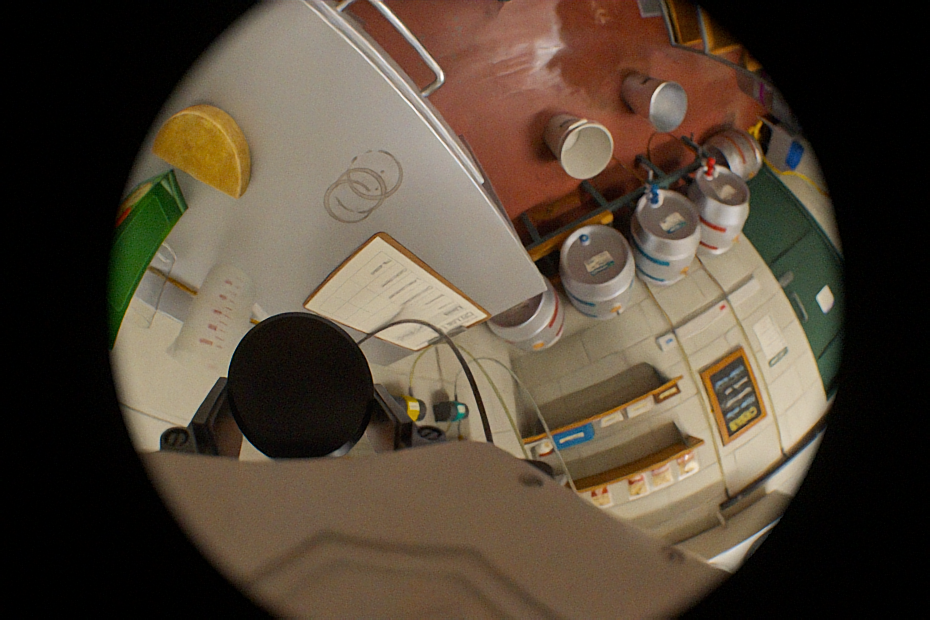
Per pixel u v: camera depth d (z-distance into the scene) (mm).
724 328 922
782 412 497
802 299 572
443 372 903
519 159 1096
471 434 859
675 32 381
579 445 1186
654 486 777
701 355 971
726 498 531
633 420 1076
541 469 74
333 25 78
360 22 364
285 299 326
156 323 152
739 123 739
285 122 132
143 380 103
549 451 1162
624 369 1218
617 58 607
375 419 94
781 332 642
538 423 1312
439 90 732
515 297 482
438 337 540
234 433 53
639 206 961
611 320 1367
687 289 1136
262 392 62
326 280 317
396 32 474
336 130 161
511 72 701
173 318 183
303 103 126
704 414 843
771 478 364
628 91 715
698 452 777
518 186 1242
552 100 827
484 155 1048
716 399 817
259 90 94
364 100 147
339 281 325
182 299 207
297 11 52
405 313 437
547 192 1308
